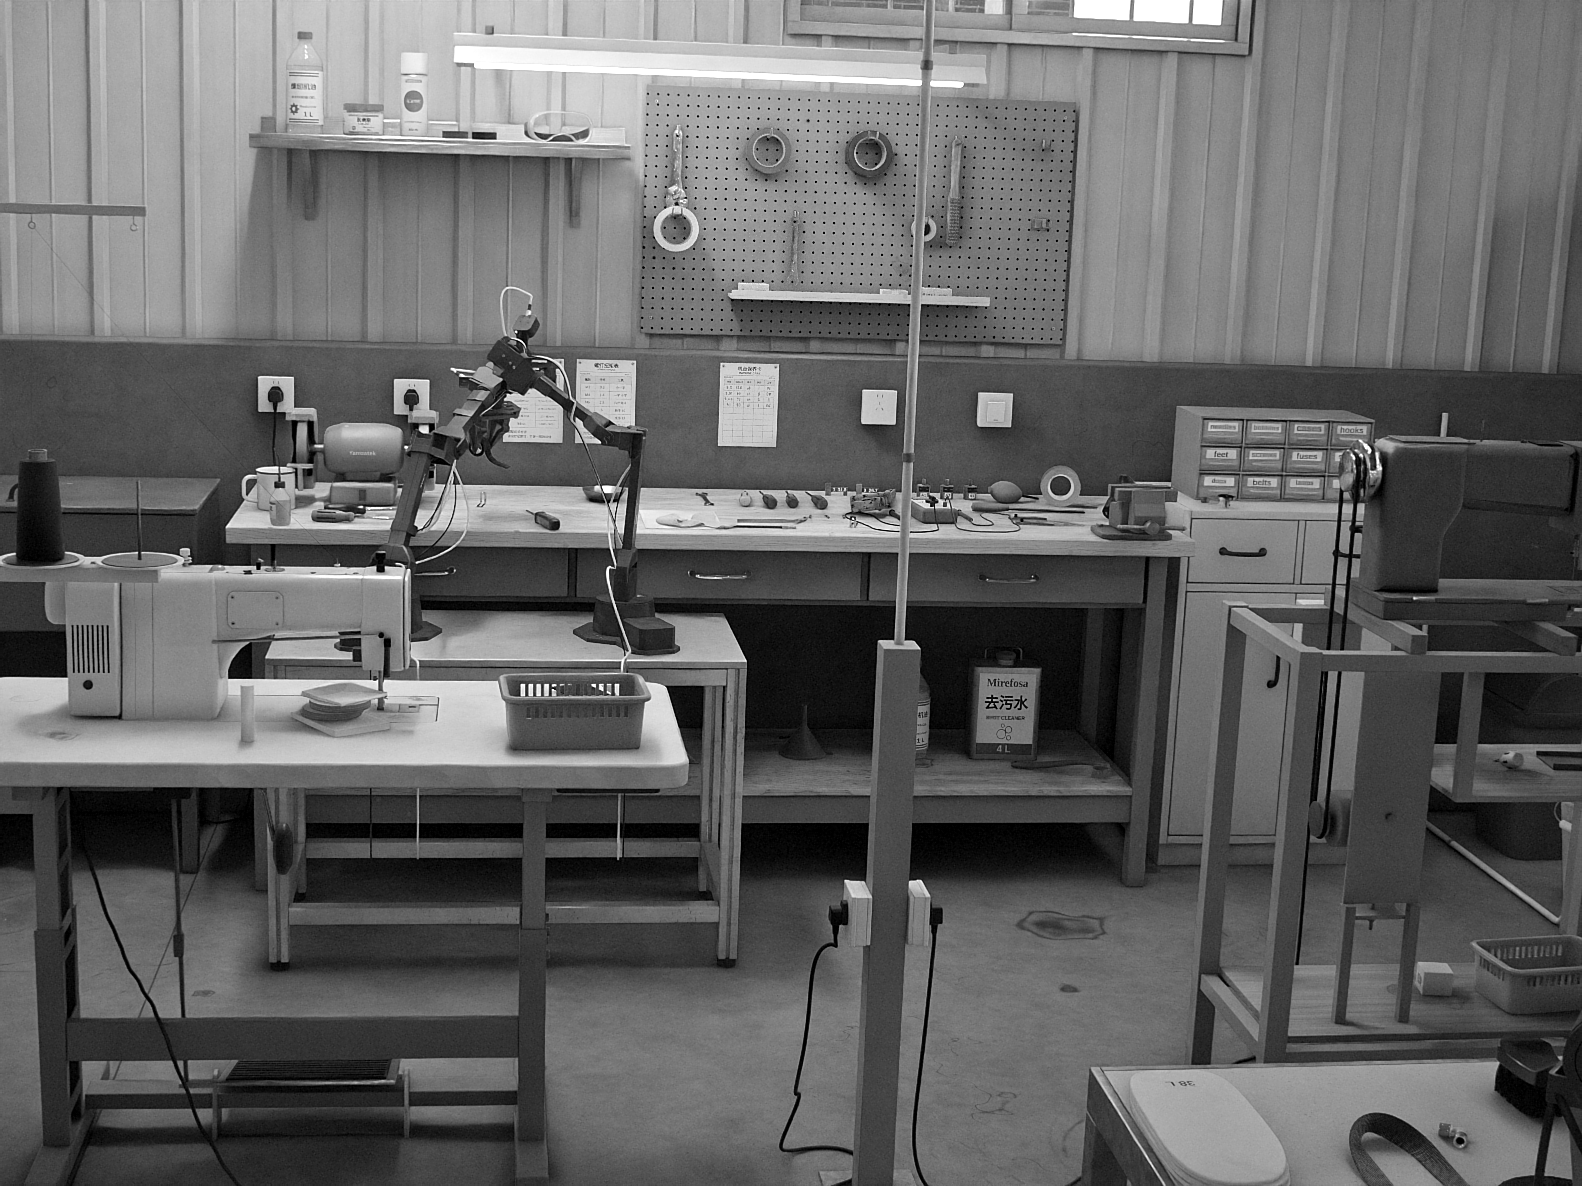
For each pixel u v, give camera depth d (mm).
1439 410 5854
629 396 5586
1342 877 5500
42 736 3528
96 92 5400
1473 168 5874
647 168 5589
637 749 3589
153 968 4613
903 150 5657
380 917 4628
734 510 5338
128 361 5420
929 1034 4430
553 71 5523
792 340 5749
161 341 5432
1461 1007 4043
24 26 5361
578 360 5552
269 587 3659
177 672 3656
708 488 5660
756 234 5656
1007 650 5845
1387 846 3904
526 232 5611
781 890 5257
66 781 3396
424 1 5464
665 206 5614
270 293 5565
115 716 3665
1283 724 5495
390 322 5616
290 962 4680
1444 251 5909
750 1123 3995
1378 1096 2298
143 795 5646
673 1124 3979
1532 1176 2065
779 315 5706
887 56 5200
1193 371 5751
